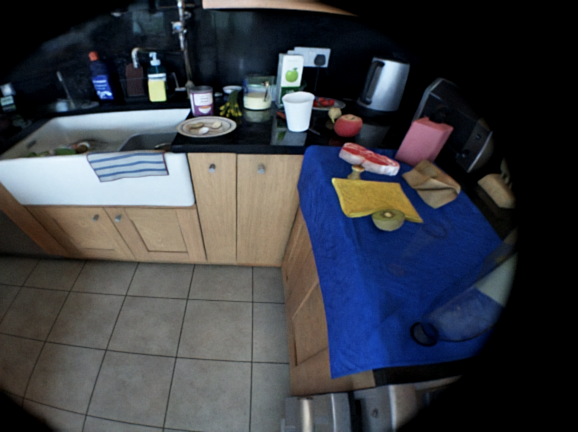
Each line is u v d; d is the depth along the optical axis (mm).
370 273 376
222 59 1003
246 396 965
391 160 579
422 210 481
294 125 743
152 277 1412
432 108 673
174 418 907
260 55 979
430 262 388
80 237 1213
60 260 1521
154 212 1006
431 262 388
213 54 987
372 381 333
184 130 757
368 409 324
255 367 1051
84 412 911
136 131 1150
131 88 1060
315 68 1004
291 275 1007
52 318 1235
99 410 922
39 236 1221
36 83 1093
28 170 819
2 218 1113
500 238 418
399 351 288
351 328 367
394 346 293
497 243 408
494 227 440
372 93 802
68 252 1343
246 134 755
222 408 934
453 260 388
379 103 811
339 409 357
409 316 324
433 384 251
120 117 1092
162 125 1119
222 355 1095
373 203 490
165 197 899
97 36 916
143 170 791
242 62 1009
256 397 961
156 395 974
